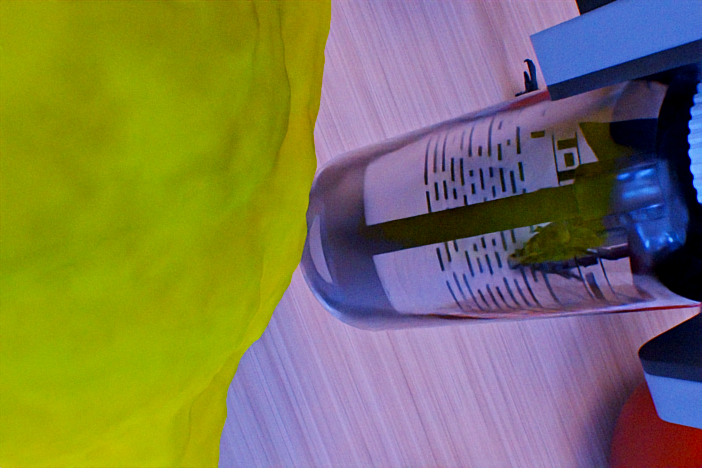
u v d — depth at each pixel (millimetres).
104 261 79
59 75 69
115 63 71
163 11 73
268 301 107
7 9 66
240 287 91
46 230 73
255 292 94
